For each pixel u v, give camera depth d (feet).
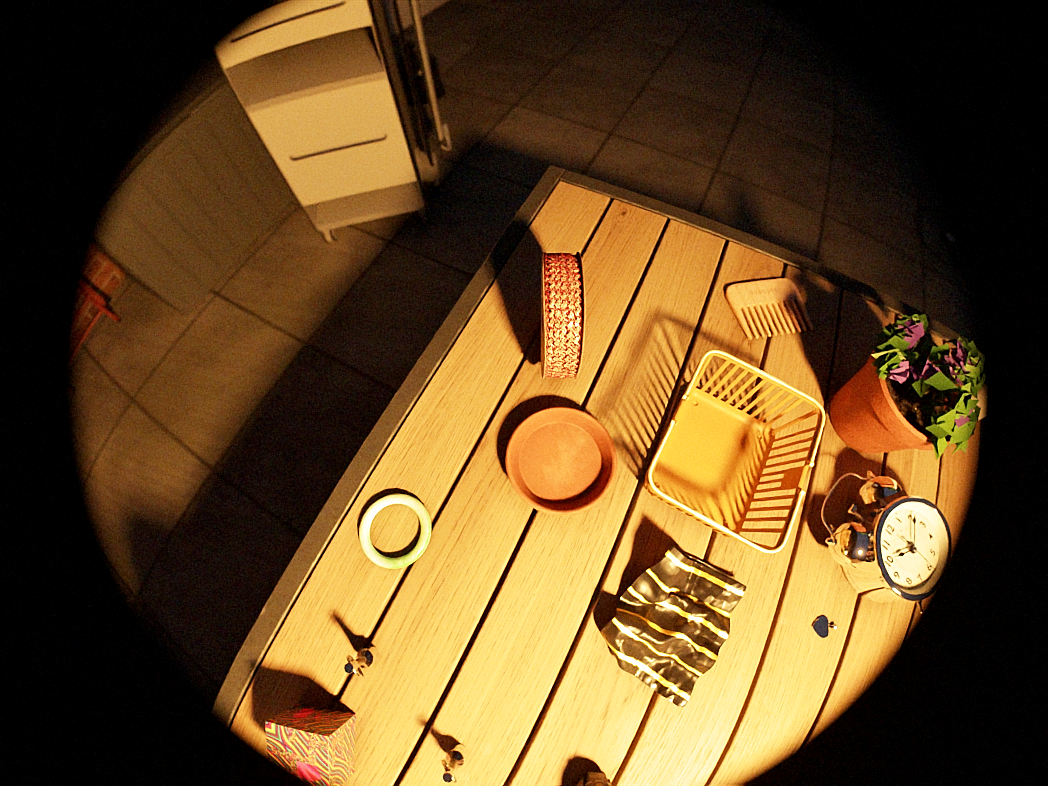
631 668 1.163
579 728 1.128
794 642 1.206
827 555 1.316
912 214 5.261
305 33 2.755
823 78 6.809
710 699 1.150
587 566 1.328
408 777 1.065
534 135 5.793
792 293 1.729
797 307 1.724
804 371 1.604
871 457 1.453
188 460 3.880
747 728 1.104
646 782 1.050
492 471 1.458
